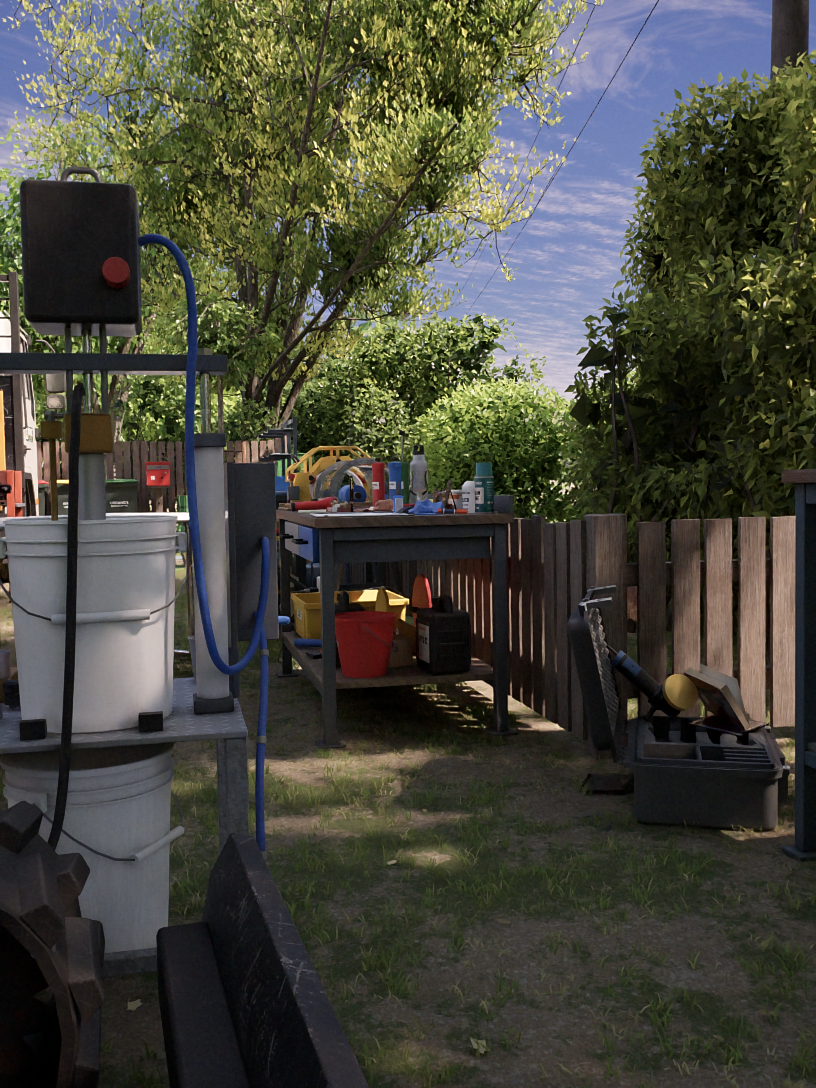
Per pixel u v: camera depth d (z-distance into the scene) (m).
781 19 7.541
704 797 2.464
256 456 14.335
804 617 2.242
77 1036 1.140
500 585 3.411
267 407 15.646
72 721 1.729
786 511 4.519
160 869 1.866
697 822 2.471
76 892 1.289
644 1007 1.621
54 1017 1.207
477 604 4.206
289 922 1.186
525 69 13.909
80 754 1.885
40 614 1.721
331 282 14.403
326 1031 0.941
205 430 1.871
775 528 3.251
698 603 3.201
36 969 1.252
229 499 1.935
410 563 4.655
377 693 4.111
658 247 6.121
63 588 1.707
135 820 1.800
